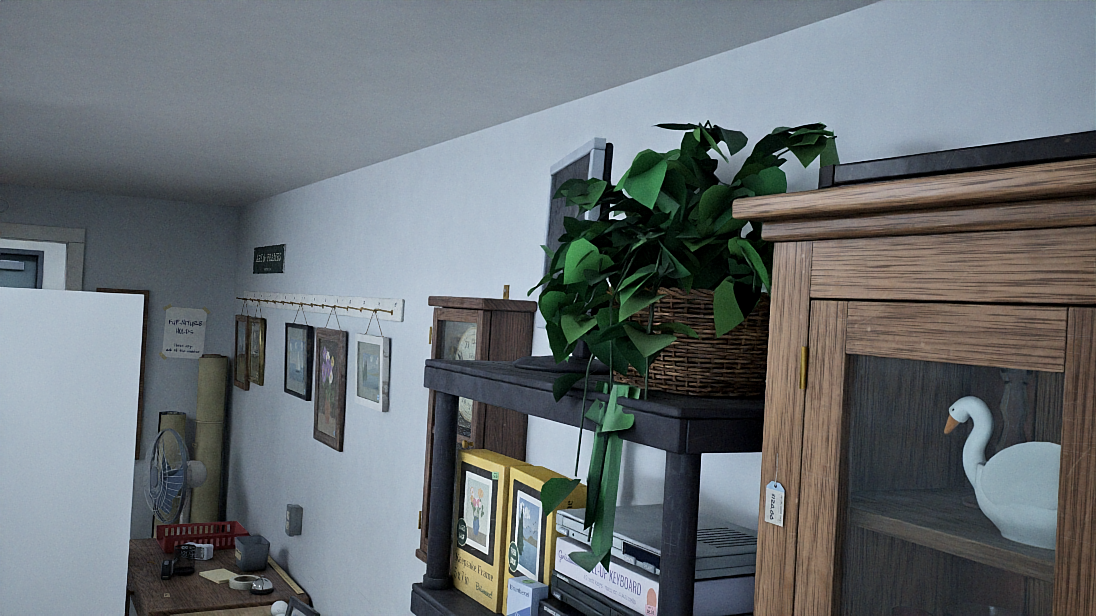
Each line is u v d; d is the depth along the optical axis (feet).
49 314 9.132
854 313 3.214
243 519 15.951
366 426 10.805
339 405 11.471
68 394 9.221
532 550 4.931
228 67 6.708
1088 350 2.522
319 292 12.715
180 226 17.107
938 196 2.787
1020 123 3.931
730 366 4.095
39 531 9.150
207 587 12.392
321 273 12.676
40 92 8.028
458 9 5.079
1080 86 3.722
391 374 10.186
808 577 3.340
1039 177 2.518
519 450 7.444
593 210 4.919
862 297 3.189
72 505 9.265
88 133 10.048
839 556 3.258
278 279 14.697
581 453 6.761
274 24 5.573
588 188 4.560
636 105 6.369
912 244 3.023
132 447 9.481
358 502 10.914
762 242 3.905
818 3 4.673
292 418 13.588
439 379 5.533
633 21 5.112
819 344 3.345
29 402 9.080
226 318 17.502
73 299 9.216
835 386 3.272
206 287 17.332
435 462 5.658
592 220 4.919
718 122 5.612
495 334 7.324
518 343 7.414
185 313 17.179
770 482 3.515
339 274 11.978
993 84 4.048
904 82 4.450
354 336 11.340
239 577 12.634
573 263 4.339
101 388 9.344
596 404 4.035
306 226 13.438
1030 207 2.639
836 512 3.248
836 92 4.814
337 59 6.294
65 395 9.210
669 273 3.962
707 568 3.918
